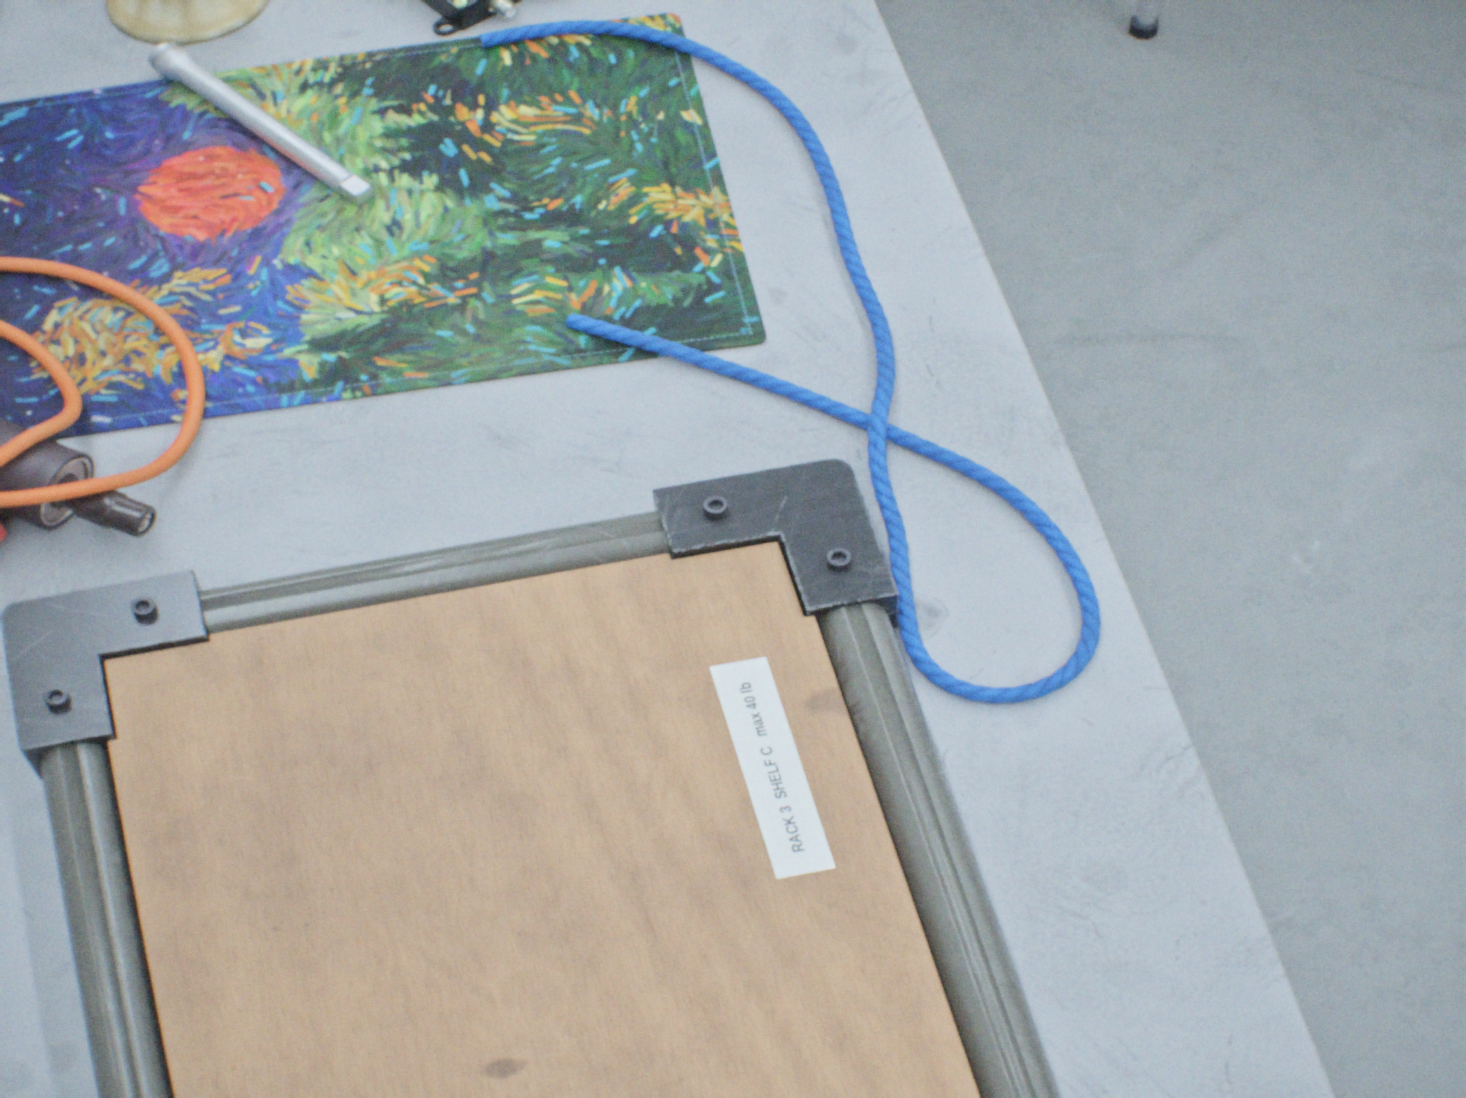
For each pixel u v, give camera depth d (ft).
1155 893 3.593
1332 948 6.479
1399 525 7.150
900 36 8.167
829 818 3.561
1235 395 7.395
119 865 3.553
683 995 3.425
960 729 3.738
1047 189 7.816
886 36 4.466
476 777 3.605
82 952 3.473
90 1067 3.481
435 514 3.952
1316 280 7.614
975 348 4.099
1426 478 7.232
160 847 3.554
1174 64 8.086
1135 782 3.686
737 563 3.783
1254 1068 3.450
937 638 3.819
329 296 4.171
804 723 3.640
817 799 3.577
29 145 4.366
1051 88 8.037
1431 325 7.519
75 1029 3.511
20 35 4.520
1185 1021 3.490
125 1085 3.360
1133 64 8.088
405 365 4.094
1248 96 8.009
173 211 4.276
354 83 4.421
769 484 3.836
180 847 3.554
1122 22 8.187
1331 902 6.547
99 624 3.730
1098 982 3.524
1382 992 6.411
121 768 3.621
